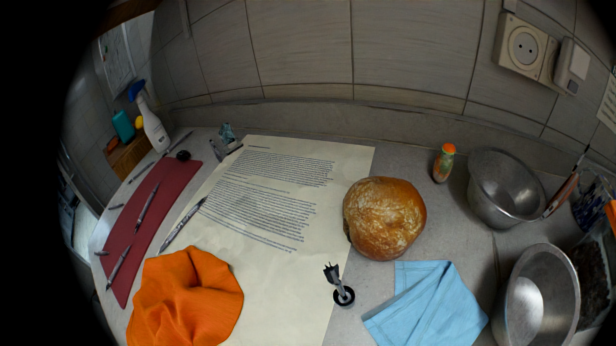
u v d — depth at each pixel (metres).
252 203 0.249
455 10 0.169
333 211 0.239
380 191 0.180
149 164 0.328
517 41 0.142
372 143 0.340
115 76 0.355
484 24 0.166
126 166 0.385
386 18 0.209
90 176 0.564
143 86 0.266
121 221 0.191
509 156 0.228
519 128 0.253
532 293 0.121
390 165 0.297
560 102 0.177
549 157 0.241
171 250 0.180
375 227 0.165
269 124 0.382
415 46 0.228
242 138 0.379
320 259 0.193
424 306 0.146
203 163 0.323
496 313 0.113
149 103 0.464
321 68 0.290
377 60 0.260
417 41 0.222
